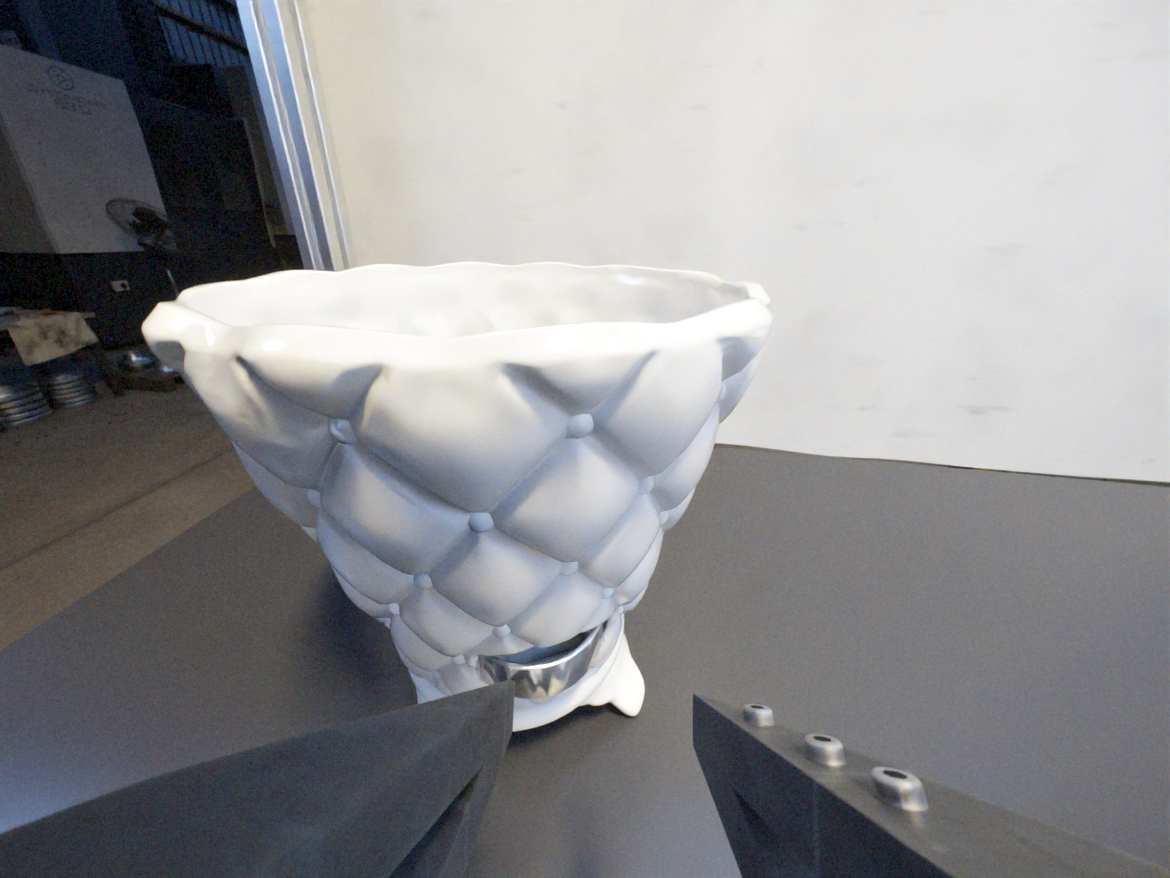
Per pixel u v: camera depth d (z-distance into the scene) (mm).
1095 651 239
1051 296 357
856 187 350
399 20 357
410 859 53
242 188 6027
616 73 348
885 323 387
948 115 318
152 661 229
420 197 416
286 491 99
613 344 69
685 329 82
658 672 226
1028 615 261
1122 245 334
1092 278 346
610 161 375
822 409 433
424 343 67
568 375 67
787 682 221
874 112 327
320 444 79
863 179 346
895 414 424
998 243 350
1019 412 400
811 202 362
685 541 323
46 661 229
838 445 445
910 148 331
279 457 81
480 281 233
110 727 199
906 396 415
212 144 5834
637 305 211
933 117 320
